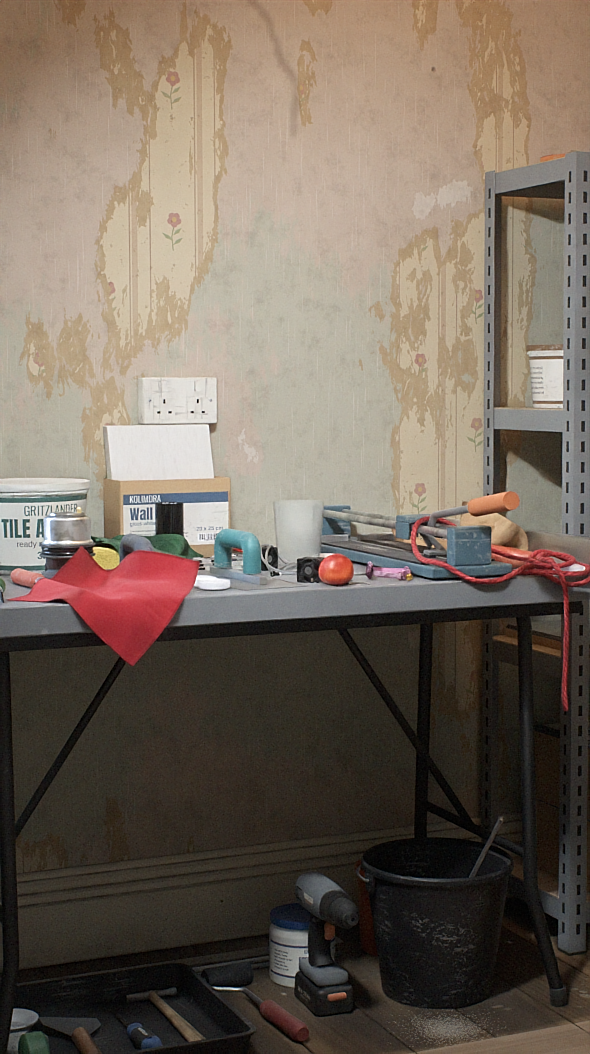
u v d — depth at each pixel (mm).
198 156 3199
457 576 2782
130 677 3219
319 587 2691
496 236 3432
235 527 3283
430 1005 2955
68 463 3140
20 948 3146
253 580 2736
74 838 3197
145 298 3177
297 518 3335
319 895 2919
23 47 3052
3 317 3072
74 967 3175
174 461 3149
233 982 3048
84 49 3097
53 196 3093
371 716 3432
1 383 3079
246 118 3233
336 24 3293
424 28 3370
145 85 3148
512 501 2674
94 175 3121
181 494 3076
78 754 3188
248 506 3291
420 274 3405
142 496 3047
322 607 2670
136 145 3149
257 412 3285
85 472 3155
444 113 3401
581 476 3159
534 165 3243
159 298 3188
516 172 3305
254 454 3288
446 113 3403
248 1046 2734
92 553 2722
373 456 3392
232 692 3305
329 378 3341
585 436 3156
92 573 2699
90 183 3119
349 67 3311
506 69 3451
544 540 3054
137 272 3167
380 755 3447
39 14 3059
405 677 3457
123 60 3128
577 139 3530
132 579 2643
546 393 3347
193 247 3208
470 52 3415
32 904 3155
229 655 3297
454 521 3349
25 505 2861
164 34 3156
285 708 3354
